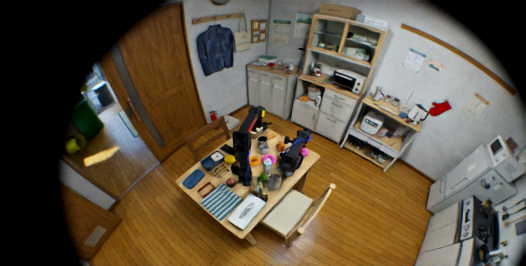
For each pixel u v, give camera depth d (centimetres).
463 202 141.1
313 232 173.1
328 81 191.2
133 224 143.4
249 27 159.0
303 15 144.6
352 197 202.1
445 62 109.2
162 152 191.0
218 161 121.4
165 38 94.9
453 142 169.6
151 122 152.1
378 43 119.8
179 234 150.8
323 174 216.2
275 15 157.6
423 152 211.0
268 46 209.4
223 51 157.7
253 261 148.9
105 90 245.8
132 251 125.7
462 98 125.0
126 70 86.8
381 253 165.1
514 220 82.5
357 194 205.2
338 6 102.6
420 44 111.0
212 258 143.8
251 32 167.9
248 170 105.8
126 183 170.0
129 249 125.7
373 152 225.3
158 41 91.6
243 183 114.6
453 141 168.7
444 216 161.2
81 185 94.1
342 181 213.5
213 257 144.6
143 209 156.7
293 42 187.3
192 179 113.2
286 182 122.9
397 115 167.8
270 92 232.4
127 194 161.9
